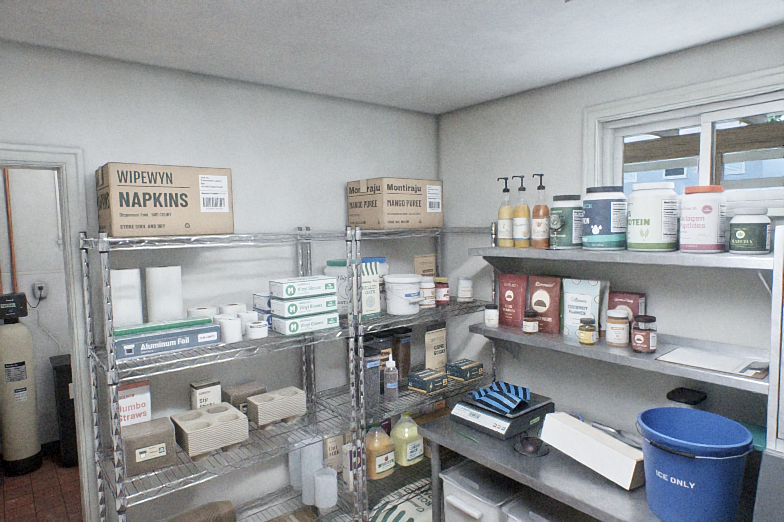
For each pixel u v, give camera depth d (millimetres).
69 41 1649
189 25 1540
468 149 2723
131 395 1781
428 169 2868
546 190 2359
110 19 1484
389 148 2677
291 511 2313
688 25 1624
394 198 2290
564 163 2276
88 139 1793
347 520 2478
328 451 2406
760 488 1158
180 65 1916
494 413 2180
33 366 3754
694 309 1890
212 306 2108
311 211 2391
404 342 2577
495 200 2601
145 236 1640
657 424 1652
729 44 1746
